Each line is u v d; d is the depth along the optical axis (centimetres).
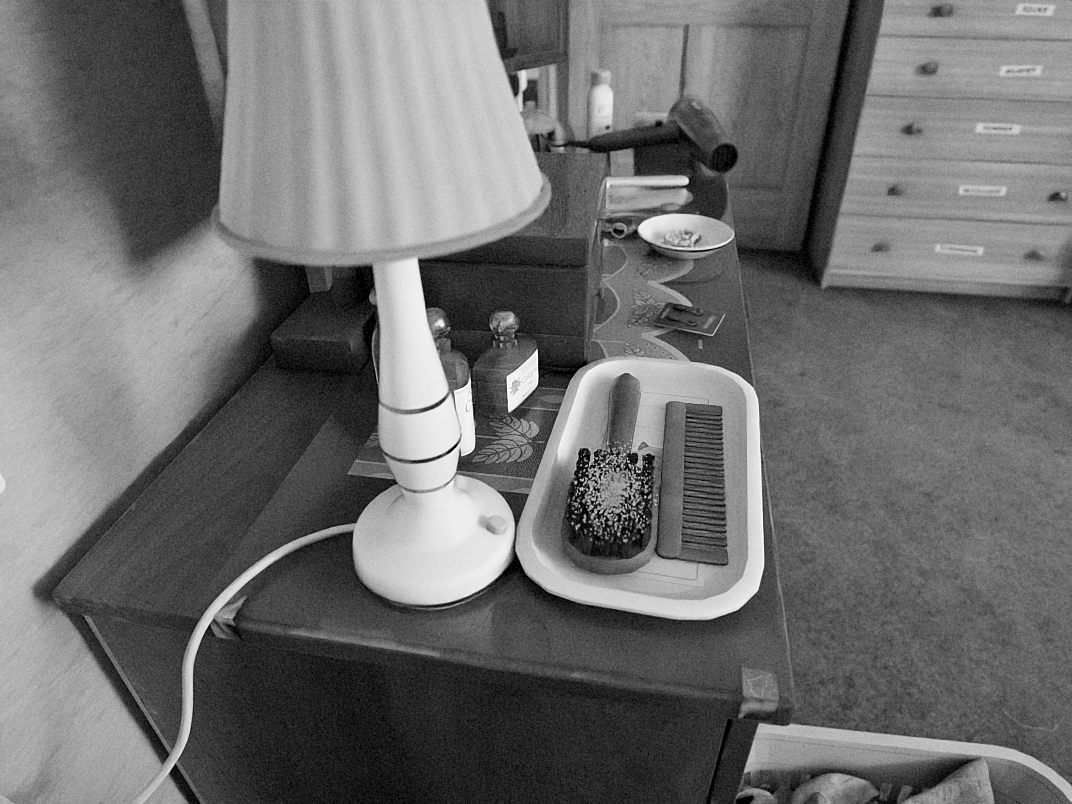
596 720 41.5
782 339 212.4
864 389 189.1
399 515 41.8
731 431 53.2
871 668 119.1
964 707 112.5
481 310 59.0
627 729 41.4
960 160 208.0
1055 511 148.6
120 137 48.4
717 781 43.1
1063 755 105.1
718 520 45.6
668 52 236.2
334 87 24.2
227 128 27.3
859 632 125.3
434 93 25.2
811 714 112.6
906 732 109.4
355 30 23.6
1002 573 135.1
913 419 177.3
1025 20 184.8
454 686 42.3
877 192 217.7
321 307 66.7
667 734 41.0
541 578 40.4
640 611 38.6
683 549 43.2
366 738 48.1
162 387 55.2
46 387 44.3
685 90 240.7
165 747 55.6
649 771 43.7
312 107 24.4
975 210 214.9
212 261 60.0
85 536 48.5
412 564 40.4
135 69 49.2
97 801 51.3
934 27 190.0
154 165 52.0
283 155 25.2
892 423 176.2
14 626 43.2
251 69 25.2
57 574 46.3
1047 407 179.8
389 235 25.8
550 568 41.4
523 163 29.3
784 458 166.2
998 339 209.1
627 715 40.6
